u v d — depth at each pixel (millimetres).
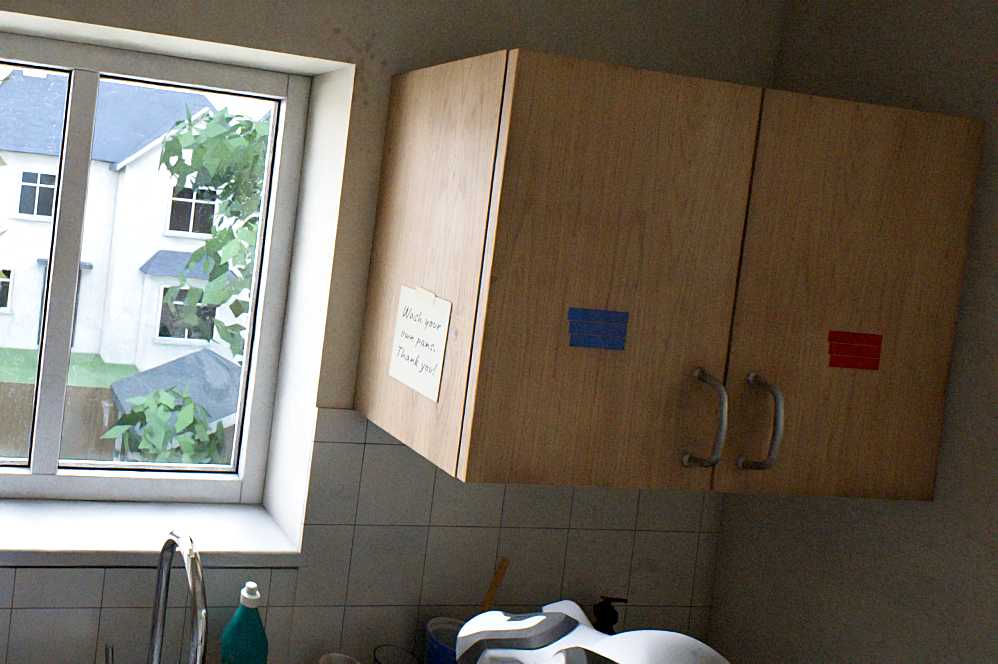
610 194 985
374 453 1272
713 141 1013
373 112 1250
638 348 1006
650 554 1393
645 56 1349
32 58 1304
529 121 956
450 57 1273
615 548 1377
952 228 1099
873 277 1076
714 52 1377
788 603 1300
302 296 1353
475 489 1314
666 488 1026
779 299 1047
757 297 1040
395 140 1219
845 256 1065
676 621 1411
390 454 1278
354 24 1236
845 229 1063
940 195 1092
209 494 1407
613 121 981
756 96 1023
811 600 1267
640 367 1008
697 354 1025
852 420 1081
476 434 964
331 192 1280
